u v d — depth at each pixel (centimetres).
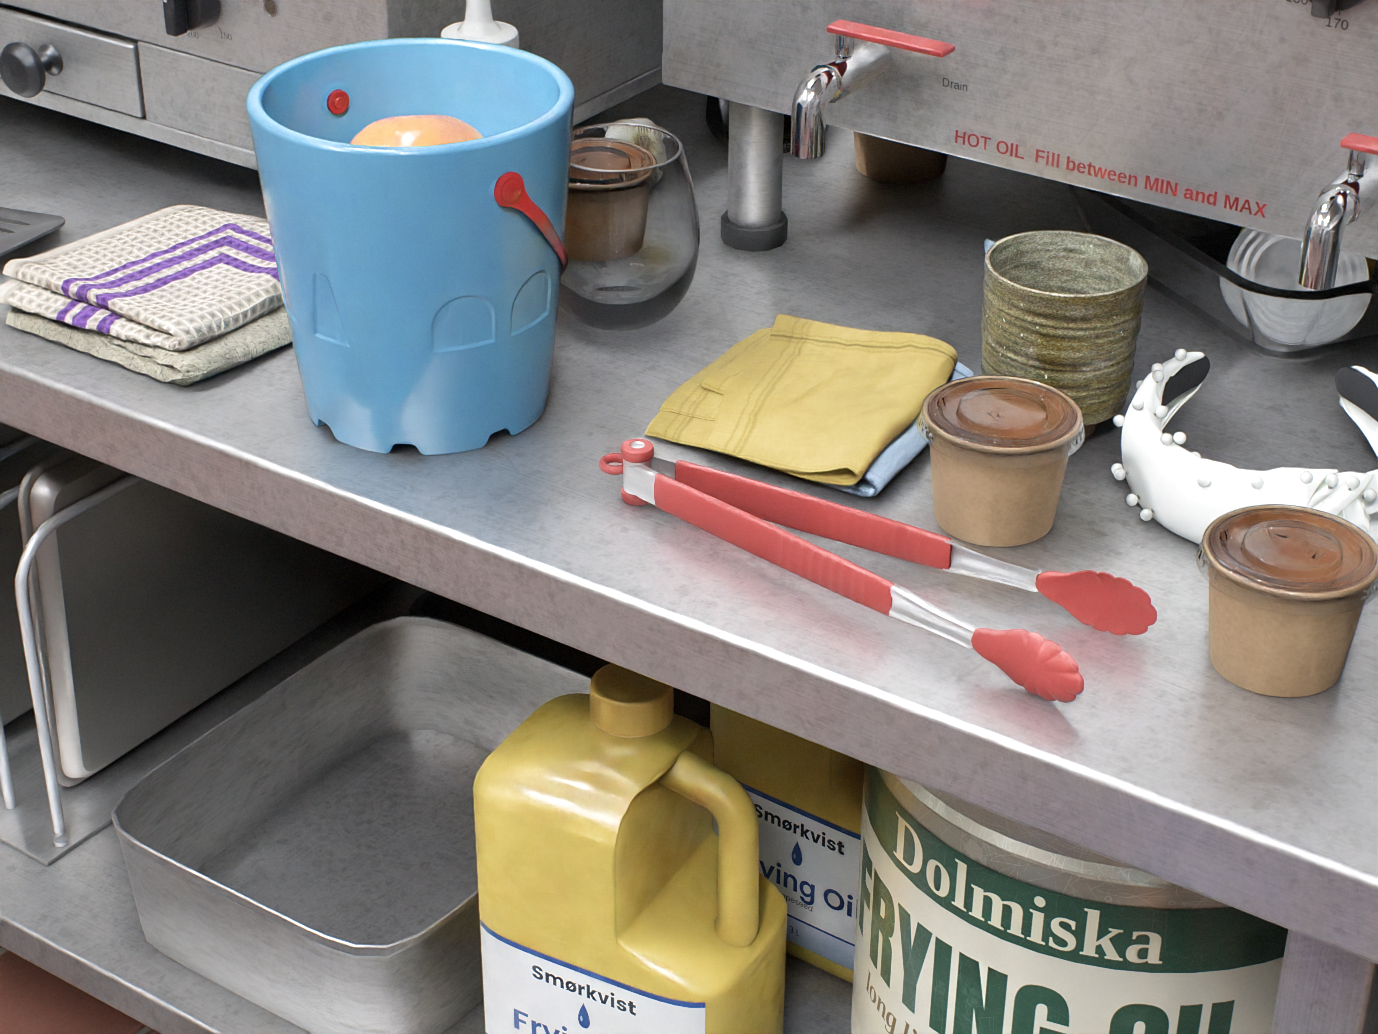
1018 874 117.9
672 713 135.1
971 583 109.7
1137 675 103.4
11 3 147.6
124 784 173.4
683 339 131.4
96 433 126.0
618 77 150.4
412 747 177.9
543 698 172.3
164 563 171.0
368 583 193.1
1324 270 110.5
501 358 118.1
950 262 140.5
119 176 151.0
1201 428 122.9
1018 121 124.9
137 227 137.5
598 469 118.7
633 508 115.4
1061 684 100.3
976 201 148.4
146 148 155.1
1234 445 121.3
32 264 132.3
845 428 117.5
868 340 124.7
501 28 138.9
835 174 152.1
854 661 104.1
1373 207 115.6
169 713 177.2
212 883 149.3
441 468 118.7
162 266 132.8
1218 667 103.3
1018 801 100.0
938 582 109.8
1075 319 115.7
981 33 123.9
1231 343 131.5
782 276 138.6
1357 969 97.6
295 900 162.6
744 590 109.1
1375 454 120.6
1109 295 115.3
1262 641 100.5
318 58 121.0
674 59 136.0
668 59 136.2
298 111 121.0
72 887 163.9
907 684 102.6
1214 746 98.9
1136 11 118.4
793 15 130.1
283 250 116.5
